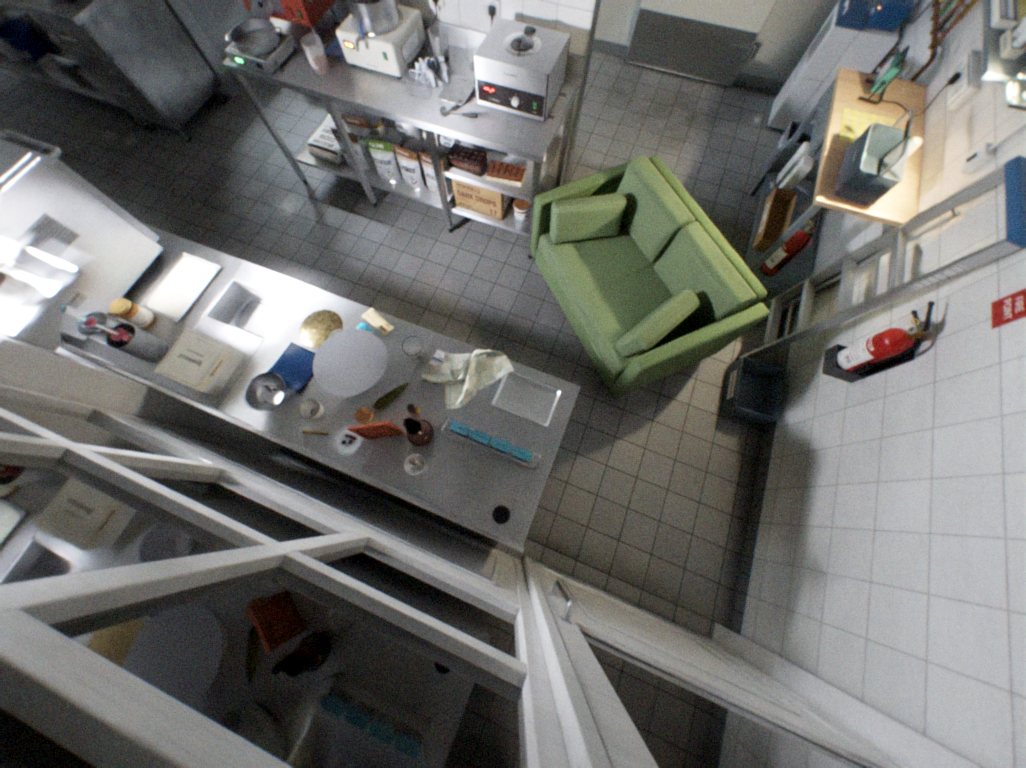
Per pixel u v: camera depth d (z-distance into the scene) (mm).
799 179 2563
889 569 1346
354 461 1469
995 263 1390
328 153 2835
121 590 417
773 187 2776
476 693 1950
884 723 1122
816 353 2184
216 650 1223
